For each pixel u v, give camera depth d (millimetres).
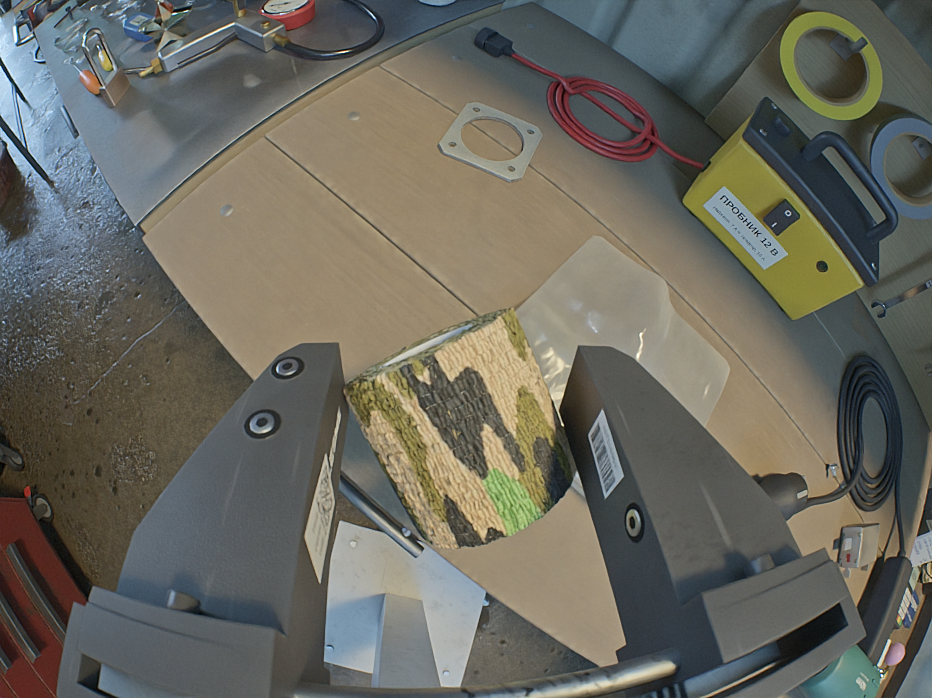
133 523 894
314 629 62
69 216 1091
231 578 53
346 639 917
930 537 338
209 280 264
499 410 97
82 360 983
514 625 1009
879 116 227
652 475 78
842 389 334
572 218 327
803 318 352
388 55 401
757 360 323
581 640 237
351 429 255
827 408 328
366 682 896
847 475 304
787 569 53
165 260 262
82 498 868
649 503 72
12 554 482
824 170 254
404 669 551
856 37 173
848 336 364
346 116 322
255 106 336
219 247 272
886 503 315
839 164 307
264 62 356
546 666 982
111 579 819
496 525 98
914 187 239
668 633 57
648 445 84
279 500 67
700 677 57
